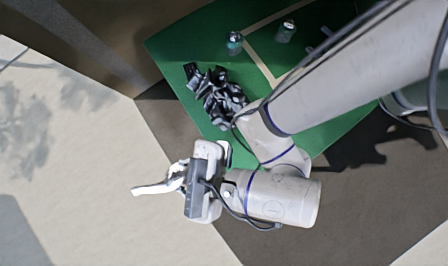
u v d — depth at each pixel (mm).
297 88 326
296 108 338
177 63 780
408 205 1536
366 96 239
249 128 479
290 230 1536
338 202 1542
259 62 779
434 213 1531
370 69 207
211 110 769
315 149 768
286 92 354
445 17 130
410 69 174
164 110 1571
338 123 771
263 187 388
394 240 1524
